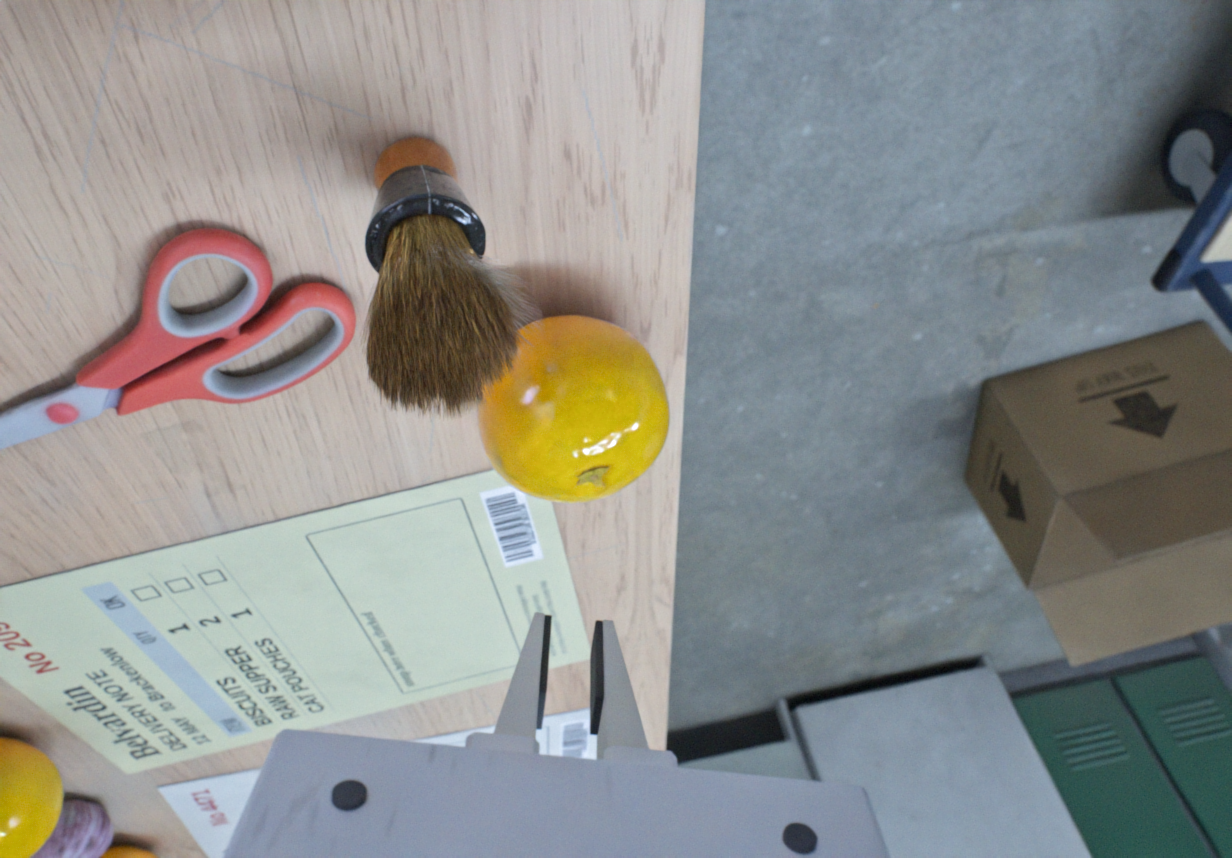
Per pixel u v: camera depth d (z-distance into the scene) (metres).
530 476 0.381
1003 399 1.721
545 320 0.388
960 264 1.526
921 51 1.229
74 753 0.594
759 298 1.489
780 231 1.399
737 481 1.830
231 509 0.460
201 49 0.301
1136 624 1.760
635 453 0.382
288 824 0.166
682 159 0.368
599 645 0.254
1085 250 1.562
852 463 1.865
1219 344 1.721
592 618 0.604
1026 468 1.678
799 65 1.207
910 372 1.698
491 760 0.186
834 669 2.537
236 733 0.614
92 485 0.430
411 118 0.333
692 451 1.734
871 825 0.183
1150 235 1.568
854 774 2.427
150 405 0.388
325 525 0.482
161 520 0.456
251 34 0.301
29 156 0.315
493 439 0.382
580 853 0.168
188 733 0.602
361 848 0.163
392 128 0.334
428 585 0.538
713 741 2.585
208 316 0.369
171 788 0.650
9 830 0.522
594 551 0.550
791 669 2.482
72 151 0.317
